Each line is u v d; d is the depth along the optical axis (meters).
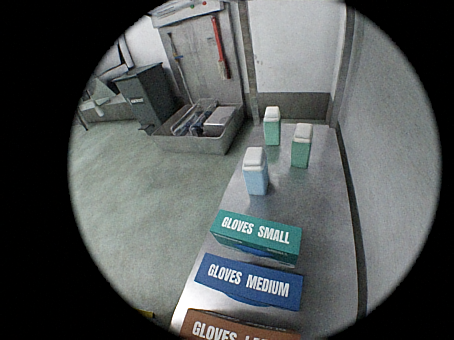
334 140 0.780
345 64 0.630
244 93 1.371
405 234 0.262
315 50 1.027
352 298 0.346
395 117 0.335
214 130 1.156
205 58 1.180
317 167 0.668
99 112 1.634
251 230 0.388
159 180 1.070
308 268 0.414
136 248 0.741
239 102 1.388
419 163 0.248
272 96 1.334
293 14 0.904
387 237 0.324
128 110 1.813
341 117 0.840
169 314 0.532
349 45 0.576
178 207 0.898
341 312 0.328
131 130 1.689
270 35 1.025
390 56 0.336
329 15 0.855
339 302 0.346
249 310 0.360
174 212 0.877
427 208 0.213
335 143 0.764
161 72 1.282
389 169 0.353
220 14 0.945
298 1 0.840
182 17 0.934
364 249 0.427
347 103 0.737
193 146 1.150
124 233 0.805
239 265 0.335
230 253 0.467
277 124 0.709
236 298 0.323
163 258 0.700
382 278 0.304
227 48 1.098
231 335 0.244
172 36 1.097
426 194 0.221
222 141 1.074
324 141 0.783
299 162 0.647
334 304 0.344
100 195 1.029
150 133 1.511
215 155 1.191
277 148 0.785
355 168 0.585
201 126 1.230
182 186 1.009
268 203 0.574
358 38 0.561
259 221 0.403
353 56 0.642
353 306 0.332
